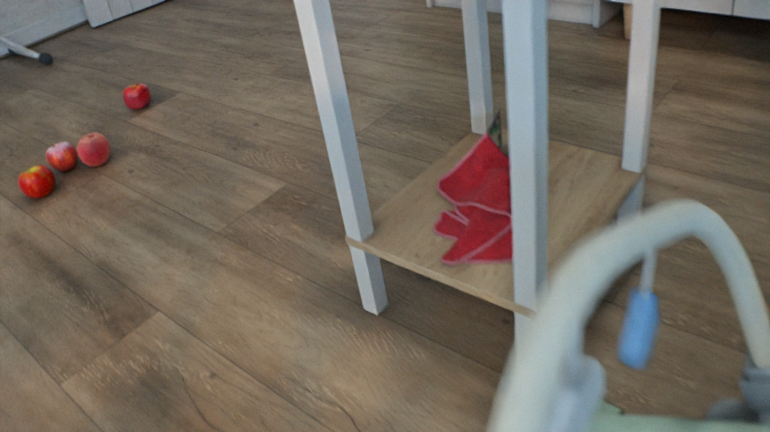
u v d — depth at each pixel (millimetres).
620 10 1813
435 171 964
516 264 675
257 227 1164
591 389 258
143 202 1306
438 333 881
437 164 980
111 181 1408
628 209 928
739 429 397
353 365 856
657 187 1079
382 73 1670
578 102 1378
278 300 989
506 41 530
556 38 1702
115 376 901
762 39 1523
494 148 896
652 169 1126
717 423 413
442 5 2066
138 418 830
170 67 1994
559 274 231
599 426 463
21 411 868
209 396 846
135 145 1546
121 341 962
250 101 1653
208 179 1342
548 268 749
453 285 765
